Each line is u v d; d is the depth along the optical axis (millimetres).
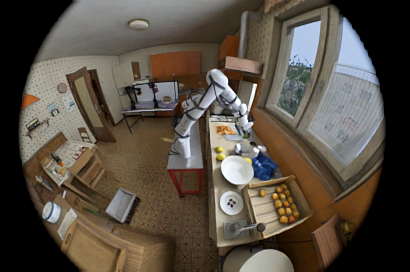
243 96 1343
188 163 779
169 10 745
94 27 508
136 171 1480
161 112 3093
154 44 2131
